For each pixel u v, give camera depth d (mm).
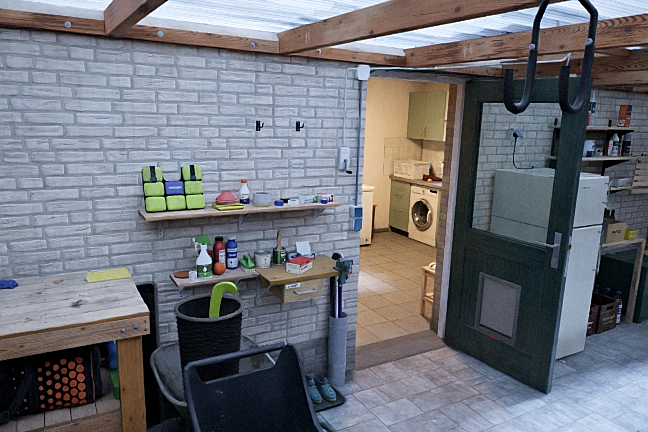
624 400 3360
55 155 2443
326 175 3222
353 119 3244
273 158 3019
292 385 2271
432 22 1770
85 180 2529
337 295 3389
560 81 523
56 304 2110
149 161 2667
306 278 2874
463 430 2989
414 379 3551
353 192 3351
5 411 1970
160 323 2870
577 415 3174
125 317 2031
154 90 2611
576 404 3297
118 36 2440
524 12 2109
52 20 2289
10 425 2022
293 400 2269
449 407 3222
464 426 3028
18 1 2243
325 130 3155
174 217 2590
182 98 2686
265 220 3073
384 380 3527
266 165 3002
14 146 2350
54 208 2486
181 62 2647
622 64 2978
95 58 2447
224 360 2150
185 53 2650
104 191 2584
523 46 2506
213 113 2784
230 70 2787
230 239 2911
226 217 2943
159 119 2648
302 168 3129
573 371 3732
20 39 2280
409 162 7423
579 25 2242
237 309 2548
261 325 3203
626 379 3636
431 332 4325
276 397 2300
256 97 2890
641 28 2015
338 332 3353
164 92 2634
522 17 2304
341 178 3283
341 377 3434
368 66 3164
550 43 2374
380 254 6704
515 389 3459
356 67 3149
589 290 3855
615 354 4023
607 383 3573
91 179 2542
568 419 3129
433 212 7079
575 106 542
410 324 4486
